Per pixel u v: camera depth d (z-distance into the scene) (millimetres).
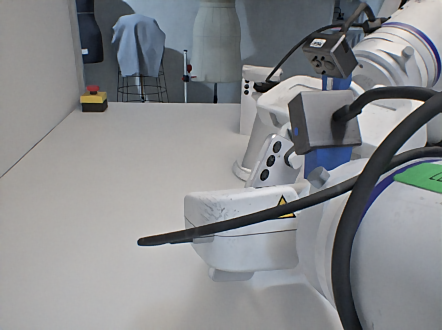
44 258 538
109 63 3284
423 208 137
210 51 2813
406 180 157
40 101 970
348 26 389
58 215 643
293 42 3311
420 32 406
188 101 3467
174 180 775
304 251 207
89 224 620
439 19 413
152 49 2906
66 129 1054
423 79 408
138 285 492
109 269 519
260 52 3327
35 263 527
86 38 2773
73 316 442
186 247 568
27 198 694
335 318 449
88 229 606
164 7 3127
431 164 162
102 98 1203
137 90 3396
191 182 769
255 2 3157
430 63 405
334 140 254
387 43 406
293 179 422
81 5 2691
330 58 364
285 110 435
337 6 7312
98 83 3349
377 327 145
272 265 243
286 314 453
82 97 1192
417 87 199
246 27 3234
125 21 2813
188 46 3267
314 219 198
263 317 447
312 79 463
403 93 203
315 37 381
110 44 3220
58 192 717
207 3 2717
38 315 443
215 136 1032
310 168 266
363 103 229
